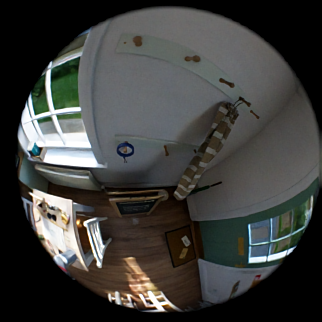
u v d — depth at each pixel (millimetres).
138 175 1073
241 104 376
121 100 322
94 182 827
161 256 1003
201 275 817
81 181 712
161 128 518
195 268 964
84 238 479
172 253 1079
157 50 162
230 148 860
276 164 489
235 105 407
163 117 453
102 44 78
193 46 157
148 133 534
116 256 751
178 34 111
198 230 1330
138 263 808
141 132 516
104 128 423
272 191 492
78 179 655
